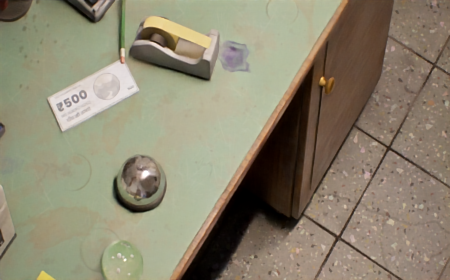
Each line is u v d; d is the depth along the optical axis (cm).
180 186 201.1
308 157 258.2
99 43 213.5
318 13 216.5
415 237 281.8
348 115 276.0
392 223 283.4
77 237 197.0
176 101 208.3
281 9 216.8
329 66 238.6
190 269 278.5
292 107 242.9
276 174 266.4
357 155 291.4
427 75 301.7
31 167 202.6
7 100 208.4
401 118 296.0
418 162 290.6
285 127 250.0
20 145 204.5
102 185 201.2
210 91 209.2
